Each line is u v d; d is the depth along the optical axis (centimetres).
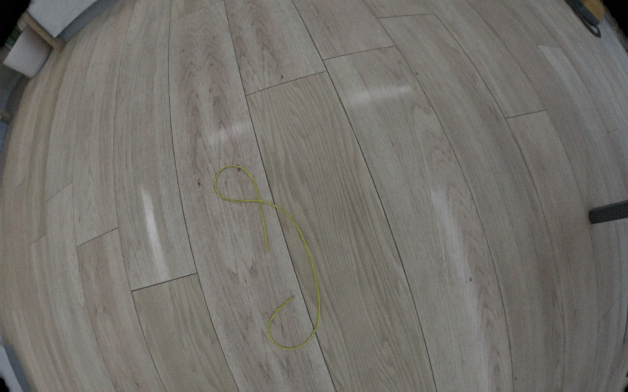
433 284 44.8
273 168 49.6
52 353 44.6
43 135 57.3
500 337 42.0
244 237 47.8
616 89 50.6
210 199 49.3
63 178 53.0
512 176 47.2
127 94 55.6
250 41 55.5
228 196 49.2
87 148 53.8
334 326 44.5
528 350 40.7
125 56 58.7
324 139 50.1
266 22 56.4
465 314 43.4
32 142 57.7
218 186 49.6
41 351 44.7
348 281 45.7
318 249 46.8
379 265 45.9
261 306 45.7
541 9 57.3
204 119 52.3
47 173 54.1
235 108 52.3
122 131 53.6
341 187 48.4
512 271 44.1
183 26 58.7
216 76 54.2
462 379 41.1
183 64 55.7
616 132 47.4
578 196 45.4
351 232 47.0
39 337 45.5
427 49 53.1
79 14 59.2
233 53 55.1
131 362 44.4
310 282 46.0
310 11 56.4
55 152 55.0
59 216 51.2
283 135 50.6
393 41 53.8
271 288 46.1
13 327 46.1
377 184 48.2
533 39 53.8
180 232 48.5
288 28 55.6
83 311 46.6
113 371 44.0
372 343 43.6
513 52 52.7
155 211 49.5
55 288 47.9
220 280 46.7
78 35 66.8
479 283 44.2
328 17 55.7
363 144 49.6
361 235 46.9
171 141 51.9
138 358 44.6
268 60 54.0
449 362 42.0
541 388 38.2
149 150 52.0
